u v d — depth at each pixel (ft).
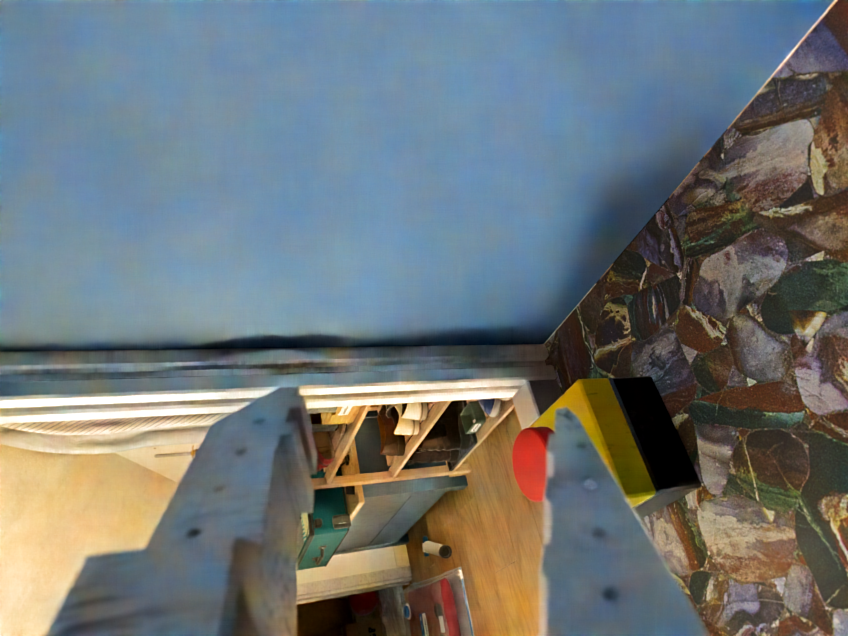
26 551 5.590
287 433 0.337
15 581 5.359
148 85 0.674
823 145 0.807
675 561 1.056
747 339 0.922
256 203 0.865
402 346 1.309
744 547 0.922
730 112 0.925
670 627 0.203
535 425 1.173
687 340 1.037
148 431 3.738
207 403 1.143
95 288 0.936
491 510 7.118
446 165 0.887
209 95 0.703
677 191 1.059
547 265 1.172
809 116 0.826
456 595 8.033
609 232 1.125
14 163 0.716
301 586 8.988
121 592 0.194
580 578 0.226
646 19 0.749
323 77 0.718
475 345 1.379
